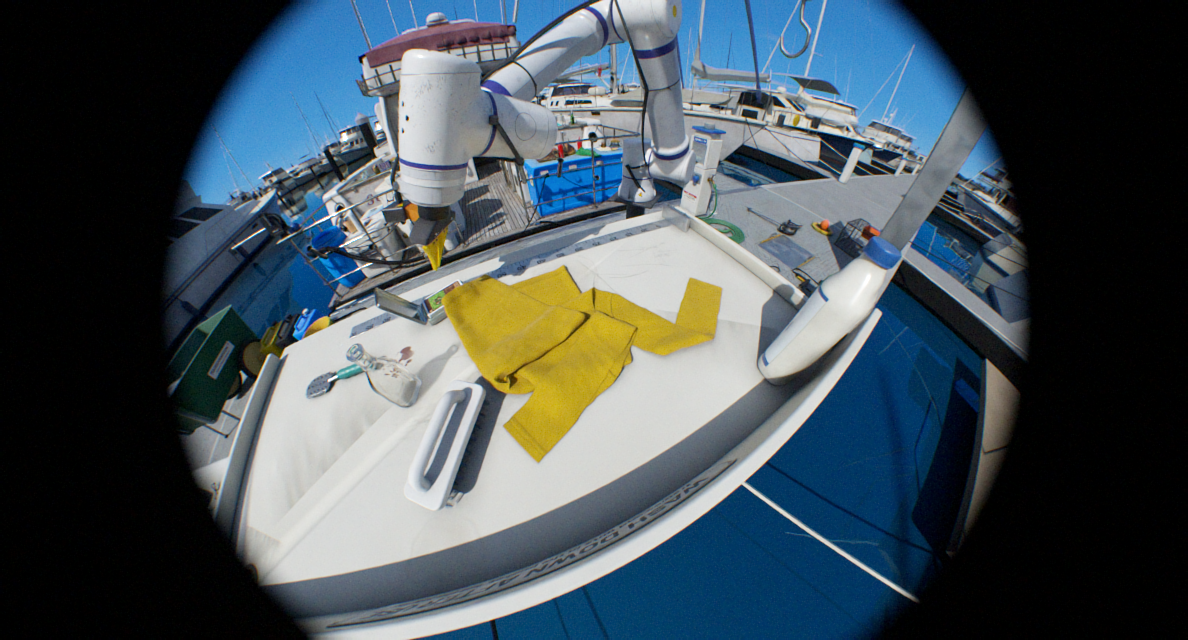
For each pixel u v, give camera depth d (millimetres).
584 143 3104
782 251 2046
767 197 3049
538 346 369
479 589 137
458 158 265
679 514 152
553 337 384
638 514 211
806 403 200
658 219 684
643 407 322
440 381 354
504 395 340
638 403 326
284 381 335
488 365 347
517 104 287
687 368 359
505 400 334
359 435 282
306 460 239
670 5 345
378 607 123
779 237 2228
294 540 157
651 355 378
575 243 603
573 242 609
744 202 2860
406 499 230
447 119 218
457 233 2471
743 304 443
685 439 287
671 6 349
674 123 694
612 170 2578
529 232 2471
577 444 291
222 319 861
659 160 879
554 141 367
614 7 380
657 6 341
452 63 176
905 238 295
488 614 103
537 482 259
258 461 216
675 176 922
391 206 301
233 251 1020
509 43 2911
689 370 356
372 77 2262
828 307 210
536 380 330
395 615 97
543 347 368
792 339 268
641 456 277
